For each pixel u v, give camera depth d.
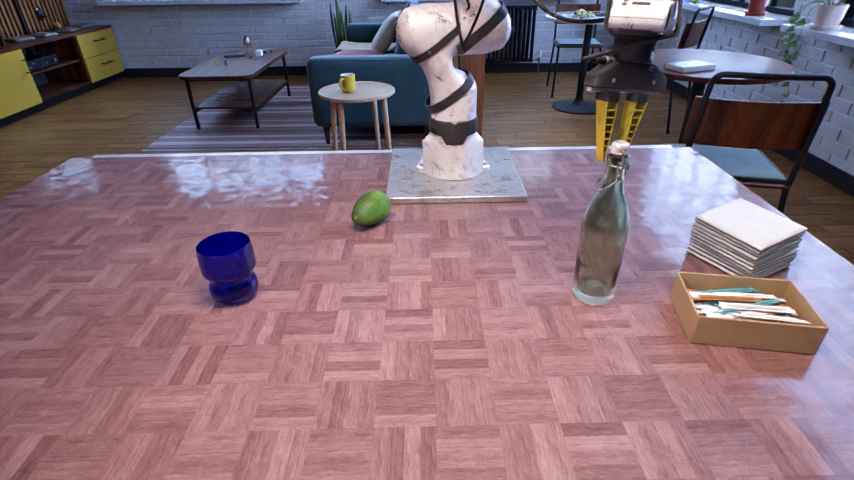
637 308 0.790
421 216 1.072
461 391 0.645
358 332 0.748
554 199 1.137
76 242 0.992
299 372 0.678
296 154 1.409
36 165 3.269
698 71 2.130
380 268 0.898
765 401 0.625
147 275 0.887
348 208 1.109
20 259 0.938
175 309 0.801
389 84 3.011
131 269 0.904
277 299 0.821
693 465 0.549
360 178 1.255
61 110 4.423
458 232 1.009
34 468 0.555
